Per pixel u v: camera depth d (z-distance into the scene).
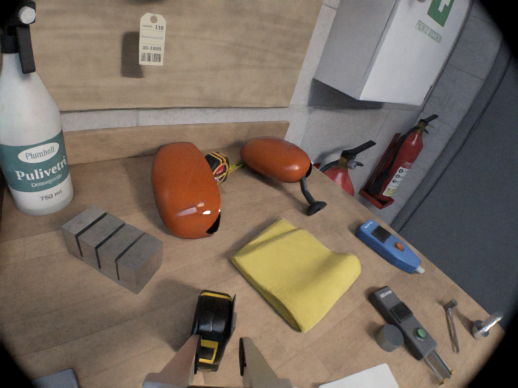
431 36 0.597
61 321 0.240
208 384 0.233
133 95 0.436
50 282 0.269
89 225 0.294
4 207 0.327
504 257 1.011
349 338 0.305
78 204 0.372
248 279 0.337
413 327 0.316
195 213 0.339
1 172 0.346
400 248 0.431
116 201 0.397
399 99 0.697
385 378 0.269
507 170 0.967
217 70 0.497
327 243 0.437
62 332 0.232
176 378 0.133
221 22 0.442
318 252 0.381
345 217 0.511
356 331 0.315
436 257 1.283
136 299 0.284
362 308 0.345
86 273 0.291
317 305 0.300
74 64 0.355
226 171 0.486
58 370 0.203
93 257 0.283
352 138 0.995
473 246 1.126
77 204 0.371
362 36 0.543
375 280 0.393
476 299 1.130
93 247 0.271
